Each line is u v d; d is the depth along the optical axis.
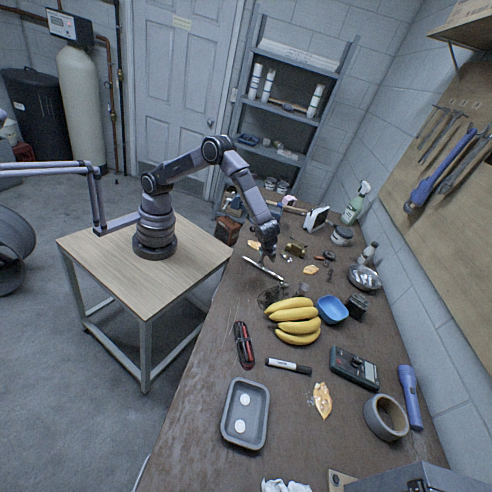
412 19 1.807
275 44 1.779
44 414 1.130
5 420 1.082
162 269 1.059
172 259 1.121
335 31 1.930
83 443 1.088
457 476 0.354
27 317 1.442
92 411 1.182
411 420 0.634
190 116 2.525
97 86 2.383
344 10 1.853
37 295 1.561
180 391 0.569
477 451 0.547
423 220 0.946
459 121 0.932
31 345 1.335
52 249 1.872
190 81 2.343
